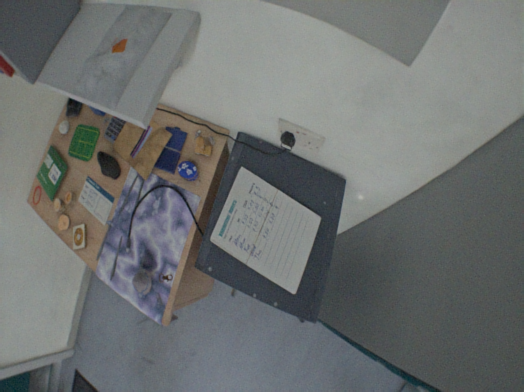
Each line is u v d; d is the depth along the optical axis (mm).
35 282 846
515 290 191
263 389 1204
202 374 1224
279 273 644
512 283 200
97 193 744
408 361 408
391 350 490
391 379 1184
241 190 704
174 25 406
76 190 749
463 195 375
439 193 471
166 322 644
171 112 819
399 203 681
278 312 1324
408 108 391
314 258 666
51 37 394
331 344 1268
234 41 457
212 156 778
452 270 361
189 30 404
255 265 649
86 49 404
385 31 236
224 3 381
